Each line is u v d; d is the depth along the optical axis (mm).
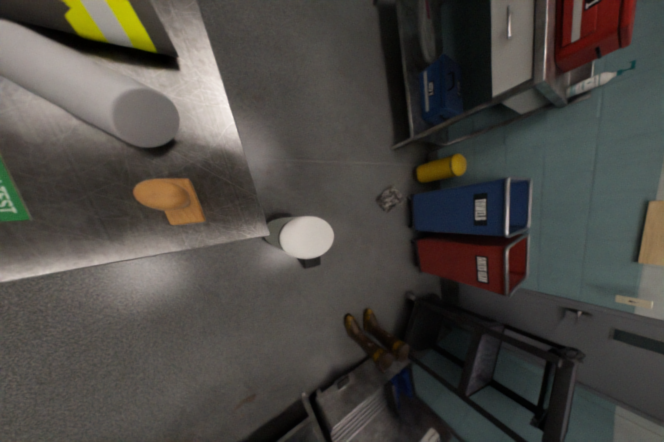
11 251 137
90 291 725
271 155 1048
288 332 1194
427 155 1851
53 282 675
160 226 181
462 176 1653
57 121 144
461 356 1891
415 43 1297
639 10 843
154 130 152
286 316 1178
